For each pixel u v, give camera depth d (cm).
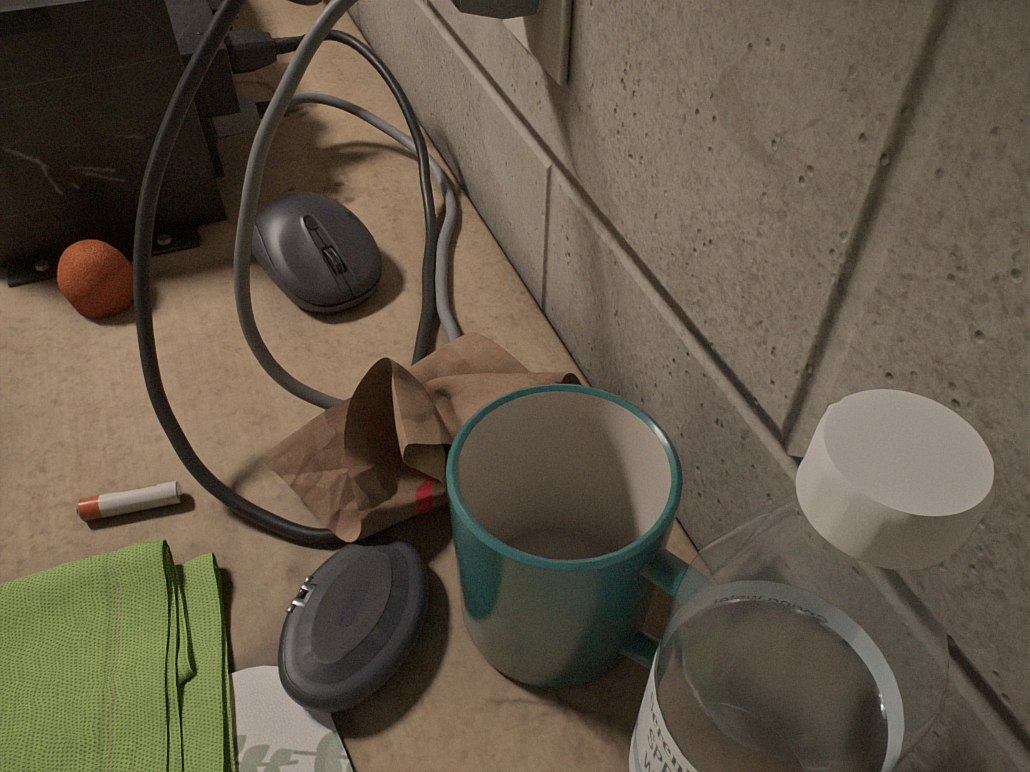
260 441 42.3
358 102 65.6
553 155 42.1
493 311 49.3
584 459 34.5
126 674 32.8
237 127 56.9
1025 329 19.2
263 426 43.0
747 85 26.2
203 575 36.0
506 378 38.8
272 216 48.6
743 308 29.9
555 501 36.8
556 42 37.0
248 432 42.7
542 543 37.8
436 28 54.4
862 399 15.9
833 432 15.3
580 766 31.8
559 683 33.0
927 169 20.6
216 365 45.8
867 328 24.2
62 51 44.4
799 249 26.1
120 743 31.1
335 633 32.9
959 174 19.8
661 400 38.3
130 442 42.1
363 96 66.2
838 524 15.0
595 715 33.2
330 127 63.0
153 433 42.5
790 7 23.5
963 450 15.1
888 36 20.6
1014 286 19.2
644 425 31.0
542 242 47.0
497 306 49.6
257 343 40.2
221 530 38.7
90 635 34.0
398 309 49.2
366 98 66.0
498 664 33.4
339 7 35.0
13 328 47.5
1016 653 22.3
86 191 50.0
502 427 32.3
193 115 49.4
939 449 15.1
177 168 51.2
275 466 38.5
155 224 53.1
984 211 19.4
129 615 34.6
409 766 31.7
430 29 55.6
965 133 19.3
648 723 23.3
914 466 14.8
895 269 22.5
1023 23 17.3
